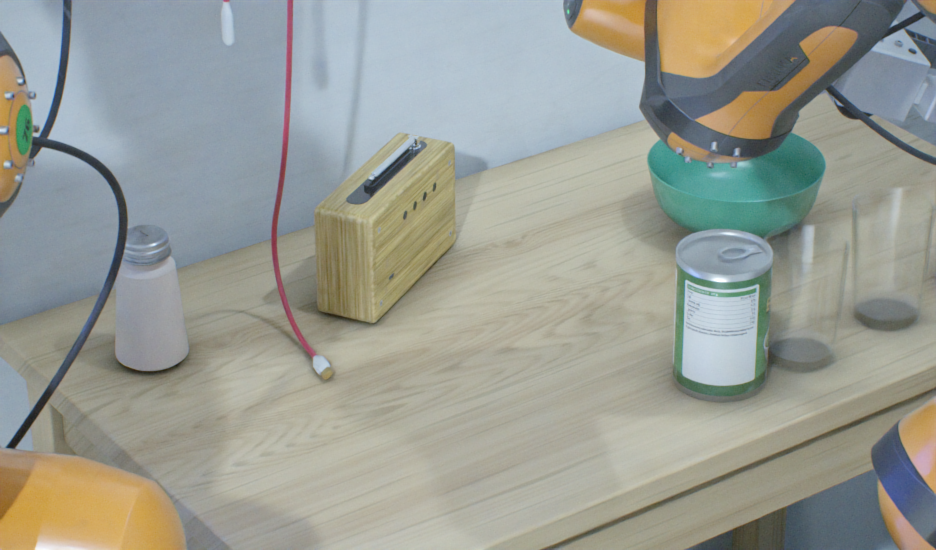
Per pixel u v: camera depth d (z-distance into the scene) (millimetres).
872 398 2085
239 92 2246
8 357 2161
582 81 2463
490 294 2216
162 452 2010
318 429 2037
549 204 2354
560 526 1938
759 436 2026
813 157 2309
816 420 2056
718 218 2236
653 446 2013
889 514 1531
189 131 2232
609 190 2377
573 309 2193
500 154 2440
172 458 2003
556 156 2436
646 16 1804
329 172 2335
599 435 2026
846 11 1601
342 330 2166
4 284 2186
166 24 2177
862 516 2957
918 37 1998
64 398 2085
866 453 2142
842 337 2151
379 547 1900
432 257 2249
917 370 2106
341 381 2097
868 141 2459
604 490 1961
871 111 1904
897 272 2243
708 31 1745
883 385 2088
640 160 2428
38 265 2198
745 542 2780
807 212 2269
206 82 2223
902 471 1514
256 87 2254
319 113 2303
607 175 2402
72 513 1446
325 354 2133
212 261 2268
